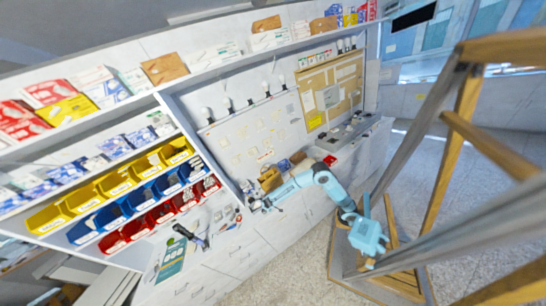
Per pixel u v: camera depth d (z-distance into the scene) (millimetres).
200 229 1088
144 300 745
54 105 463
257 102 974
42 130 467
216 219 1112
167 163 708
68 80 476
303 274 1236
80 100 494
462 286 824
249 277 1363
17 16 729
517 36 195
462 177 1397
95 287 942
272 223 1084
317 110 1397
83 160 594
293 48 958
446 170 498
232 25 788
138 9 1075
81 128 563
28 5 706
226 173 1190
